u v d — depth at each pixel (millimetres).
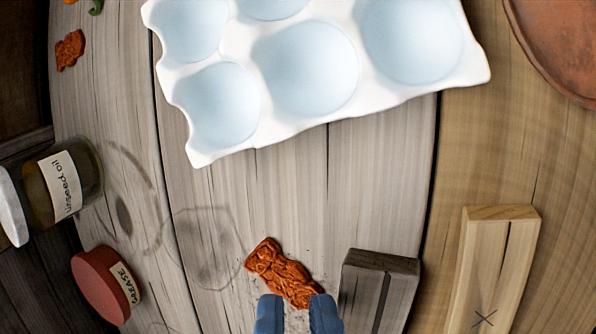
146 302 310
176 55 167
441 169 164
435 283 187
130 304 284
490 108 144
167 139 218
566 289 154
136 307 325
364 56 133
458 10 111
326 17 126
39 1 238
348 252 192
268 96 154
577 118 124
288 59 160
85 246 324
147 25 153
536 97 131
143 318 329
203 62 159
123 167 246
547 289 160
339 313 192
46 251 312
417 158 167
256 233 218
